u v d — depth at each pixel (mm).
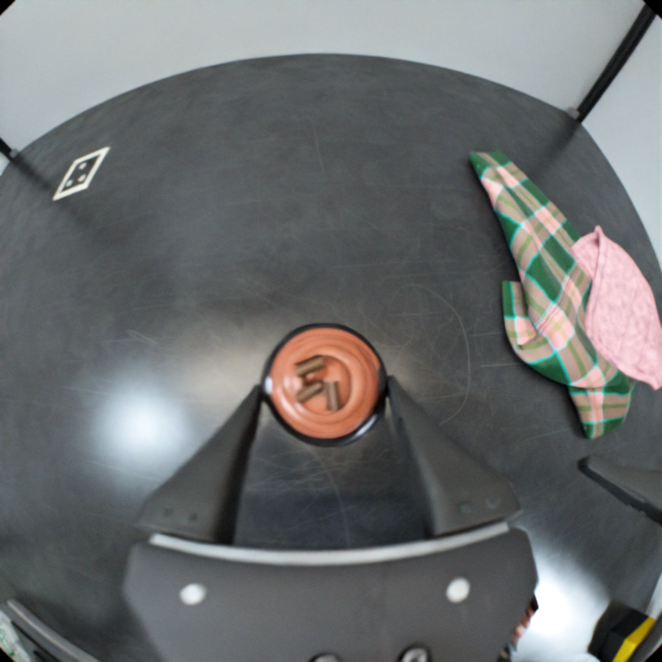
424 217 204
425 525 74
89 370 168
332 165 217
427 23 224
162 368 170
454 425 163
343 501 151
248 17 220
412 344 177
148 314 181
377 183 212
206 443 102
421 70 286
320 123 235
